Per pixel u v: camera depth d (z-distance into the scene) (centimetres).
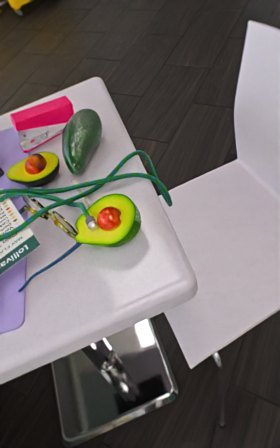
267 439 104.1
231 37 226.8
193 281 51.5
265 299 79.4
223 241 91.0
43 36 283.9
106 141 72.2
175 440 108.8
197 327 78.9
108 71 234.7
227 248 89.6
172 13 260.8
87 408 116.5
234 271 85.4
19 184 69.8
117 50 247.5
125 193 63.1
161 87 212.5
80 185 64.3
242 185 101.3
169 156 178.4
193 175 167.9
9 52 280.6
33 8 319.9
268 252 87.2
